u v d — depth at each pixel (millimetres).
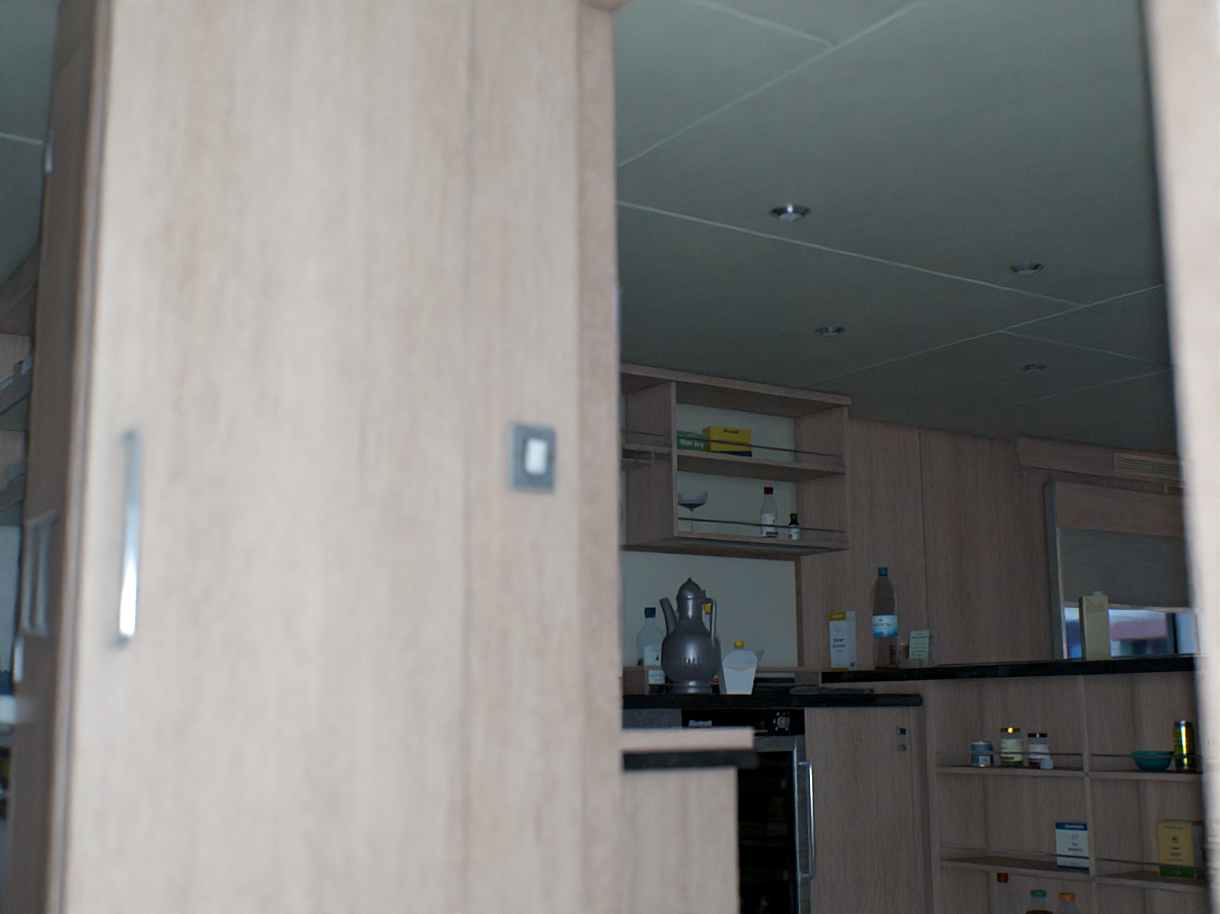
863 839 4380
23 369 3456
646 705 3990
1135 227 3248
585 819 1868
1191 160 1054
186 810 1558
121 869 1511
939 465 5579
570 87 2034
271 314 1696
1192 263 1046
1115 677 4159
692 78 2464
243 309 1677
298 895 1612
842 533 4919
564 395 1952
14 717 1998
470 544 1840
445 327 1822
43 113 2579
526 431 1902
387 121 1820
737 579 4936
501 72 1973
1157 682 4126
